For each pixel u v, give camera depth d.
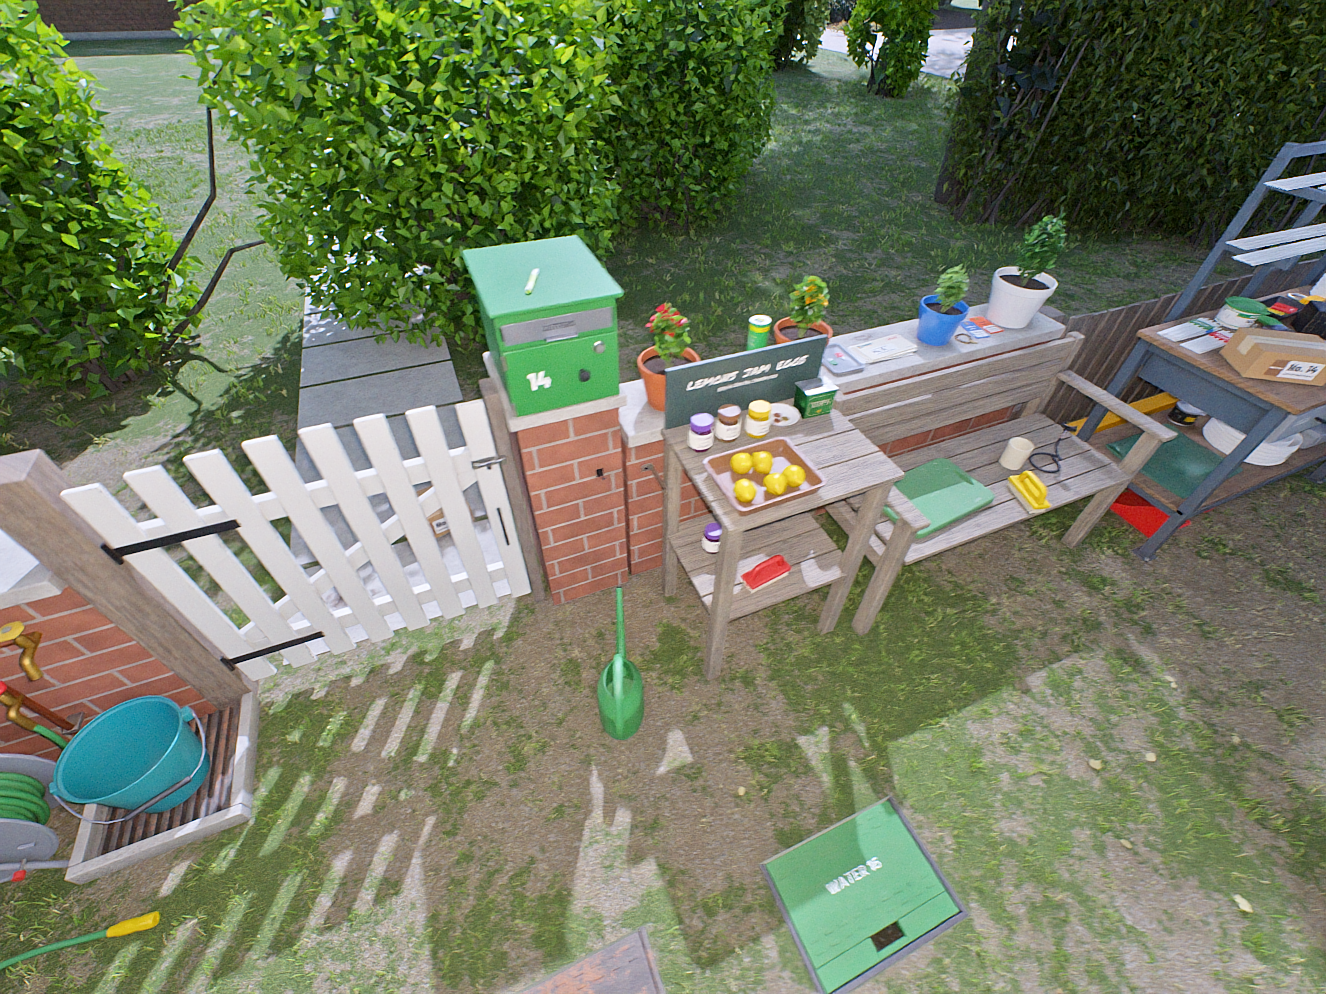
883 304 3.984
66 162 2.755
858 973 1.400
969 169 5.374
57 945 1.395
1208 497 2.133
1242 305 2.144
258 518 1.464
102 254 2.769
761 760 1.744
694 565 1.849
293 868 1.526
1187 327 2.142
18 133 2.612
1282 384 1.886
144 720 1.621
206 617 1.601
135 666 1.589
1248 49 4.233
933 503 1.934
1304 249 1.933
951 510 1.911
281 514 1.504
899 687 1.926
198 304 3.338
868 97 9.413
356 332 3.590
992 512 1.947
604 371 1.521
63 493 1.242
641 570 2.258
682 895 1.505
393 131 2.521
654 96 4.040
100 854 1.519
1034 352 2.096
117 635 1.501
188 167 5.908
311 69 2.486
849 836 1.614
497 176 2.748
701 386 1.592
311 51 2.761
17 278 2.545
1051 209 4.852
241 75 2.330
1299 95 3.903
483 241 2.863
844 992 1.372
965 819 1.647
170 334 3.365
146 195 3.007
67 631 1.436
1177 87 4.271
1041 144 4.656
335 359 3.359
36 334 2.874
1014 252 4.732
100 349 2.804
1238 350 1.948
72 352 2.786
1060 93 4.328
